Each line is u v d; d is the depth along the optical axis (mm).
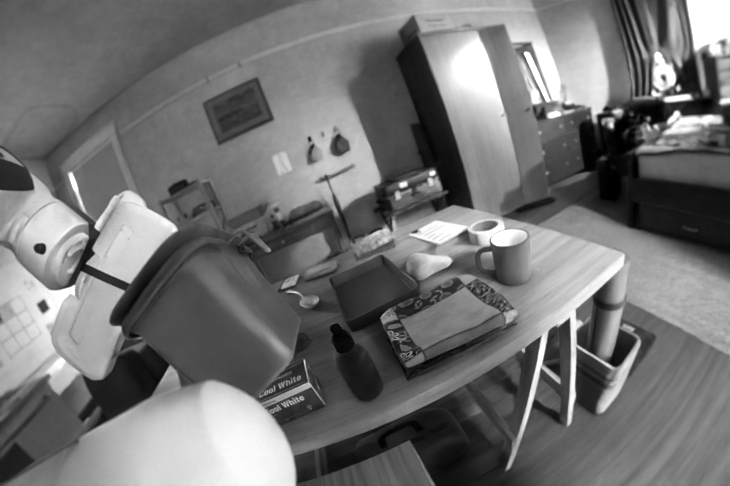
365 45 2307
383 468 352
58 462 60
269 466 100
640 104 1837
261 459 100
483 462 704
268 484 93
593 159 2663
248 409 122
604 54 2152
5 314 982
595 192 2138
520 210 2460
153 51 1644
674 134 1097
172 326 178
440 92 2008
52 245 148
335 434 330
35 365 1123
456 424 762
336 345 336
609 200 1874
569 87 2764
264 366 196
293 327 279
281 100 2313
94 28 943
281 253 2718
